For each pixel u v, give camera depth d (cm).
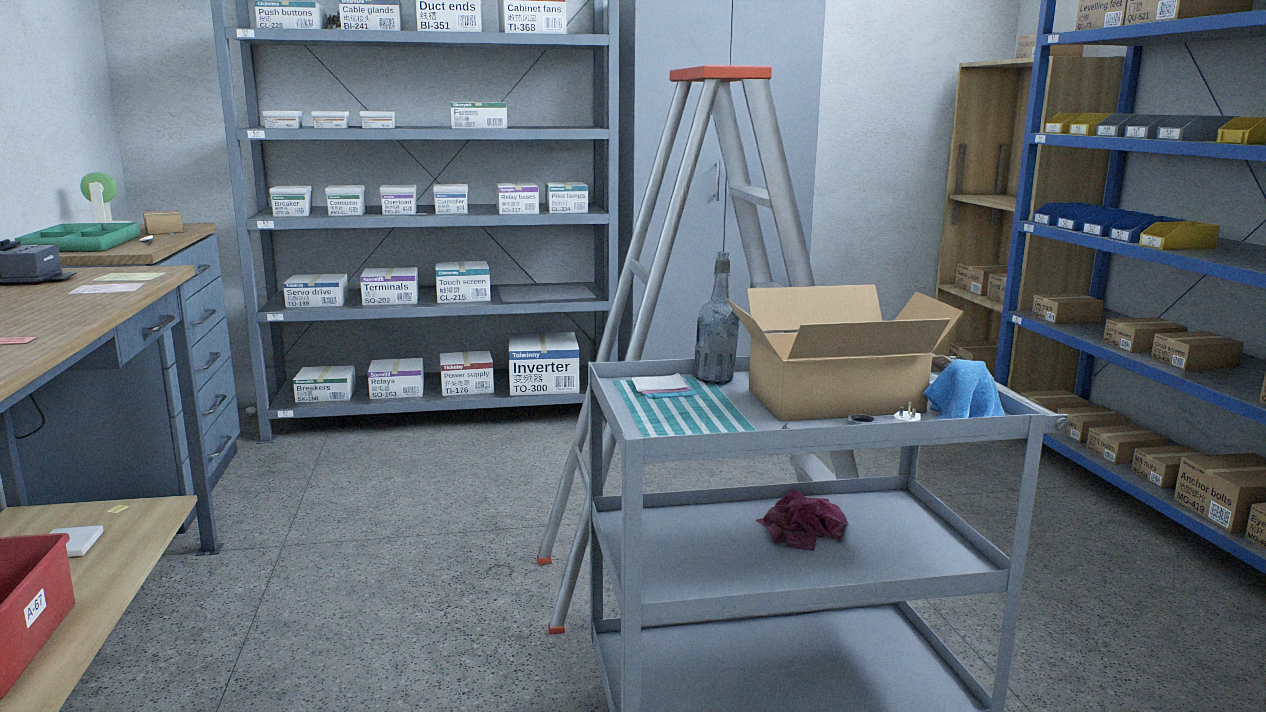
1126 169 358.4
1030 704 211.0
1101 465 315.0
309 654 228.3
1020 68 421.4
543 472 341.1
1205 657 229.4
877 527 196.5
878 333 163.3
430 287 404.7
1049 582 264.9
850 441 158.1
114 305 209.1
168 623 241.4
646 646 207.0
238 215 343.9
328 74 377.2
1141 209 351.3
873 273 446.0
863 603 168.0
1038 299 353.7
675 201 215.9
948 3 415.8
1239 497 262.3
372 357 413.1
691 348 395.9
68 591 210.1
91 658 195.3
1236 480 266.1
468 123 357.0
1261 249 287.8
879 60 417.3
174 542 285.5
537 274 416.2
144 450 281.8
